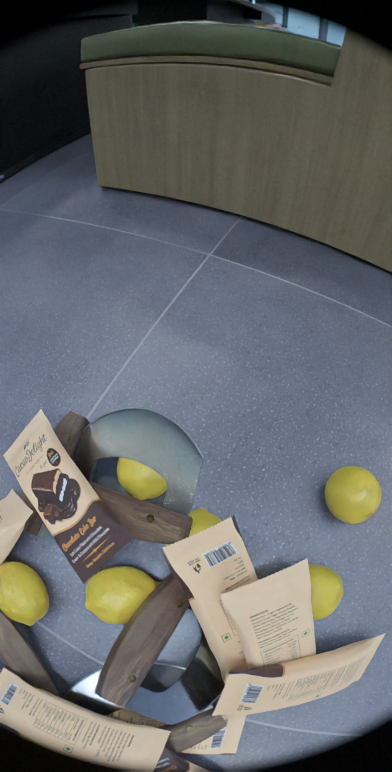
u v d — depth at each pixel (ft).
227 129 1.663
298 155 1.615
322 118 1.352
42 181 2.658
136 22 3.807
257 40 1.127
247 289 1.814
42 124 2.932
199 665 0.828
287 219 2.010
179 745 0.613
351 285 1.871
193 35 1.210
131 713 0.735
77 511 1.023
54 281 1.859
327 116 1.327
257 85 1.339
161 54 1.414
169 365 1.553
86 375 1.524
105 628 0.978
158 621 0.843
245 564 0.938
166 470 1.052
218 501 1.243
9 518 1.044
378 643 0.824
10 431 1.372
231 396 1.474
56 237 2.103
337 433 1.383
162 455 1.074
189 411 1.436
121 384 1.501
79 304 1.755
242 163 1.823
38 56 2.144
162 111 1.700
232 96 1.458
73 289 1.817
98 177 2.350
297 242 2.072
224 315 1.712
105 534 0.992
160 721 0.651
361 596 1.020
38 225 2.208
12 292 1.825
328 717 0.738
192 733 0.650
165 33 1.236
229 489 1.267
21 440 1.214
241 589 0.803
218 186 2.036
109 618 0.866
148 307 1.737
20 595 0.864
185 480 1.012
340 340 1.645
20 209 2.377
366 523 1.175
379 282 1.906
